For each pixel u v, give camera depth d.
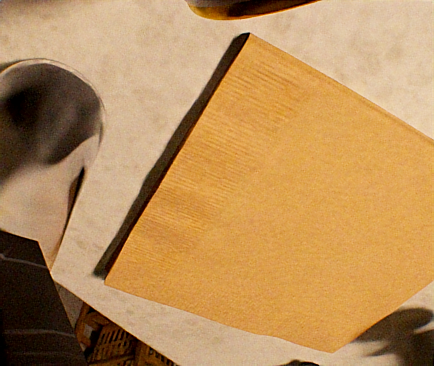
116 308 0.223
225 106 0.134
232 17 0.062
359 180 0.151
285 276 0.188
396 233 0.168
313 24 0.118
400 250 0.174
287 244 0.174
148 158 0.154
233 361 0.254
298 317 0.208
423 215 0.161
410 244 0.172
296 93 0.130
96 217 0.177
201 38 0.123
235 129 0.139
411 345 0.233
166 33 0.123
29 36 0.125
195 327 0.230
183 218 0.166
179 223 0.167
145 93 0.137
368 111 0.133
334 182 0.152
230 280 0.191
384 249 0.174
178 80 0.133
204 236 0.172
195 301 0.202
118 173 0.160
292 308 0.203
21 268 0.073
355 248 0.174
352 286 0.191
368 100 0.131
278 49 0.122
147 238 0.175
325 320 0.209
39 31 0.124
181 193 0.156
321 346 0.225
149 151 0.152
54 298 0.067
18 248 0.080
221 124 0.138
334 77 0.129
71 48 0.127
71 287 0.213
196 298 0.200
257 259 0.181
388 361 0.247
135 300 0.216
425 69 0.124
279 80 0.127
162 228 0.170
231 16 0.062
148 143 0.150
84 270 0.202
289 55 0.123
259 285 0.192
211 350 0.246
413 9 0.113
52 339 0.056
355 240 0.171
